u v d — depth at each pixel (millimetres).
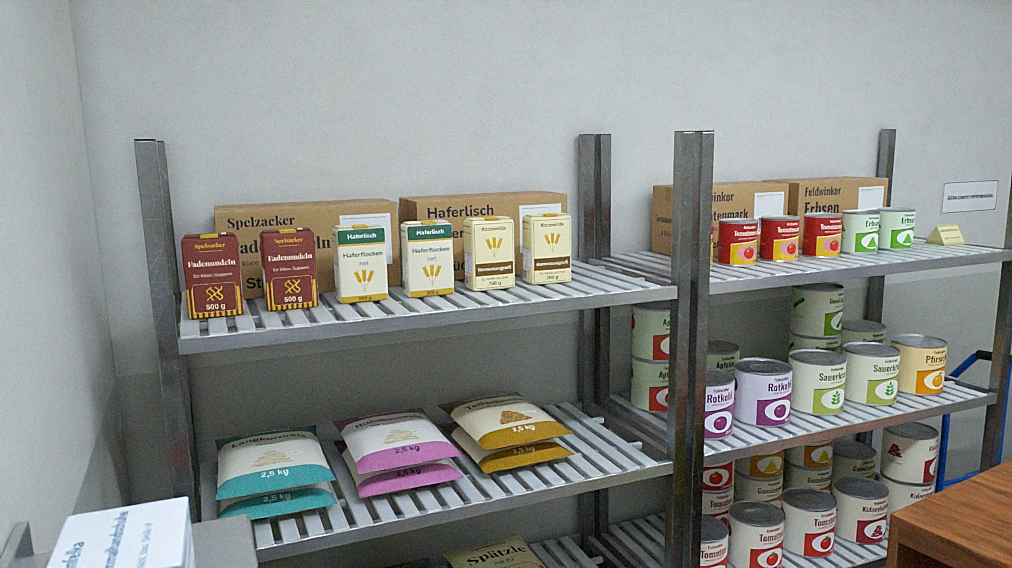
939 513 1883
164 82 1732
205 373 1875
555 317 2228
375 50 1900
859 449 2595
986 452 2330
